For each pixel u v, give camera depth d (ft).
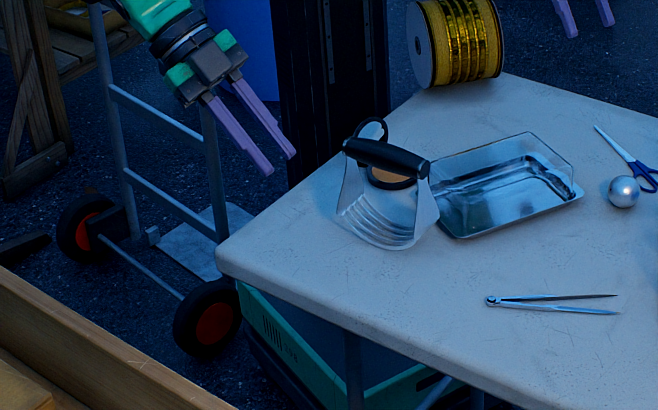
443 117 5.275
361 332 4.190
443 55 5.231
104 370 3.125
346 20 5.876
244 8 9.876
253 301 6.861
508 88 5.469
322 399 6.427
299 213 4.702
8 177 9.220
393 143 5.111
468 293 4.201
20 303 3.295
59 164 9.643
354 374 5.039
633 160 4.852
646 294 4.120
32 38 9.137
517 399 3.826
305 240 4.543
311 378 6.457
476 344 3.964
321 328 6.528
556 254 4.359
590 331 3.975
